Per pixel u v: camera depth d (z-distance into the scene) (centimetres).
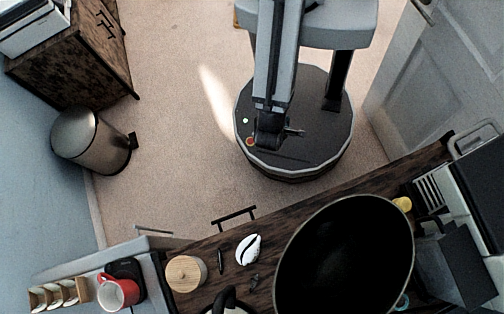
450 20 76.6
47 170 141.8
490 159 47.6
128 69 191.5
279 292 50.3
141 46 207.9
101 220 175.3
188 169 177.3
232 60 194.2
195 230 167.0
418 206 71.2
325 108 149.8
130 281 76.3
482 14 64.3
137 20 216.2
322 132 147.3
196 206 170.7
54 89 152.7
